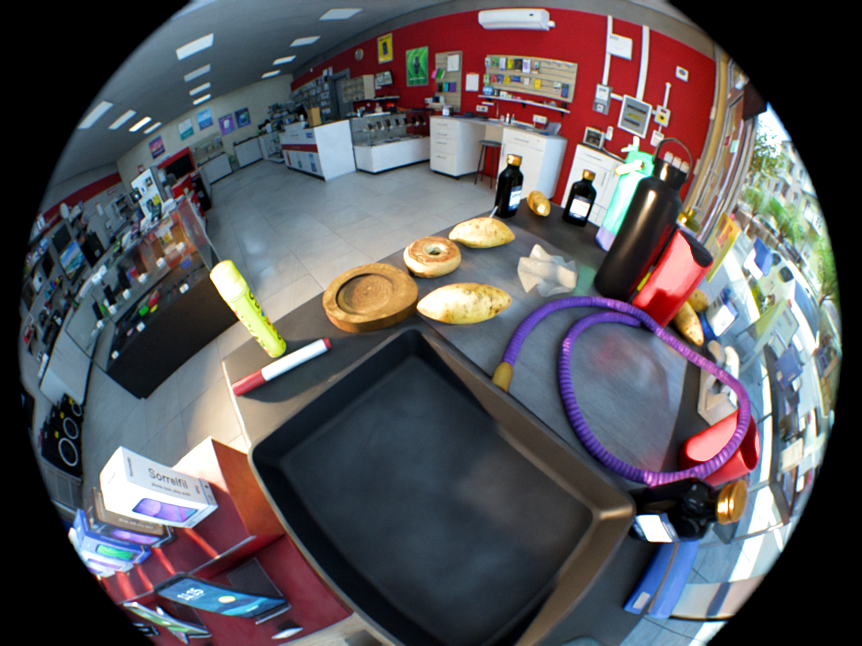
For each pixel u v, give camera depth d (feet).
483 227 1.230
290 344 0.963
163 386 3.772
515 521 0.574
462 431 0.751
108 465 0.283
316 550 0.451
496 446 0.718
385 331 1.002
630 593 0.333
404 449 0.717
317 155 9.584
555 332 0.991
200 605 0.303
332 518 0.577
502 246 1.373
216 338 4.653
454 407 0.800
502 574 0.476
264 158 19.939
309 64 12.710
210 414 3.544
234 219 9.004
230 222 8.858
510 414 0.694
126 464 0.339
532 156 6.662
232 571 0.716
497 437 0.736
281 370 0.850
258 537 0.747
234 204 10.589
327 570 0.408
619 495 0.489
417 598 0.438
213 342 4.586
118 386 3.522
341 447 0.714
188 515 0.586
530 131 6.166
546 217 1.675
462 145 8.685
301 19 3.982
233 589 0.459
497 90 6.725
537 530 0.549
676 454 0.620
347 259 6.193
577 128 6.045
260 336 0.804
